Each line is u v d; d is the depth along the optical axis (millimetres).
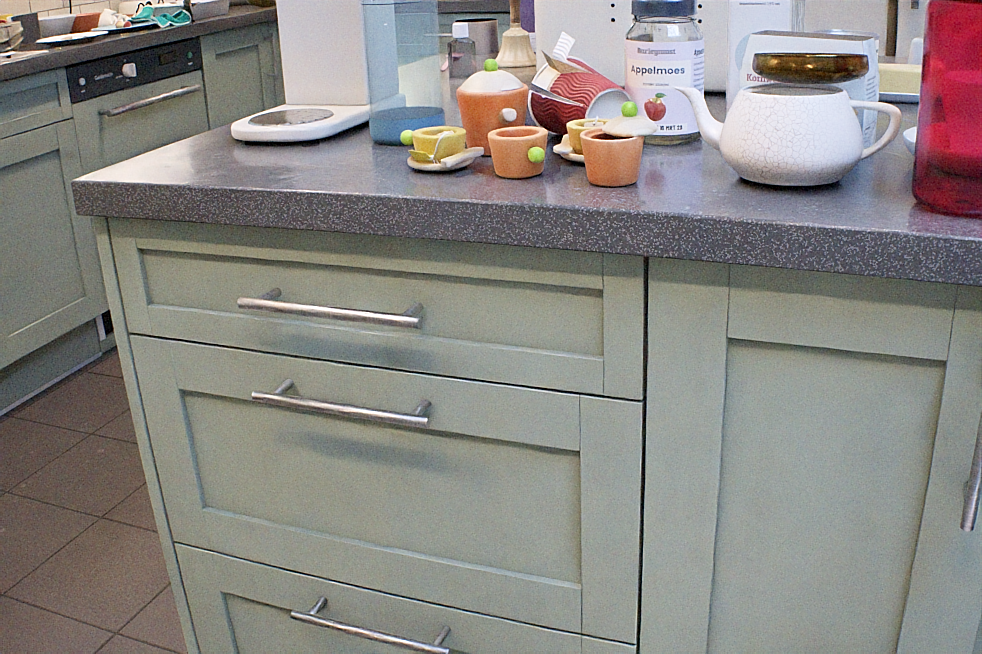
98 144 2701
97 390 2661
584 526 980
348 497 1088
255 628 1236
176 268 1054
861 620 918
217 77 3166
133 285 1076
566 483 978
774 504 905
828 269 776
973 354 779
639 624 1018
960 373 789
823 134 826
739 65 1090
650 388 897
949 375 793
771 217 787
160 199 990
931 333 786
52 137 2527
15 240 2457
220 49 3161
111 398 2611
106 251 1071
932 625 884
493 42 1831
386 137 1084
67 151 2585
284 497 1124
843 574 906
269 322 1025
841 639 934
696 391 881
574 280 883
